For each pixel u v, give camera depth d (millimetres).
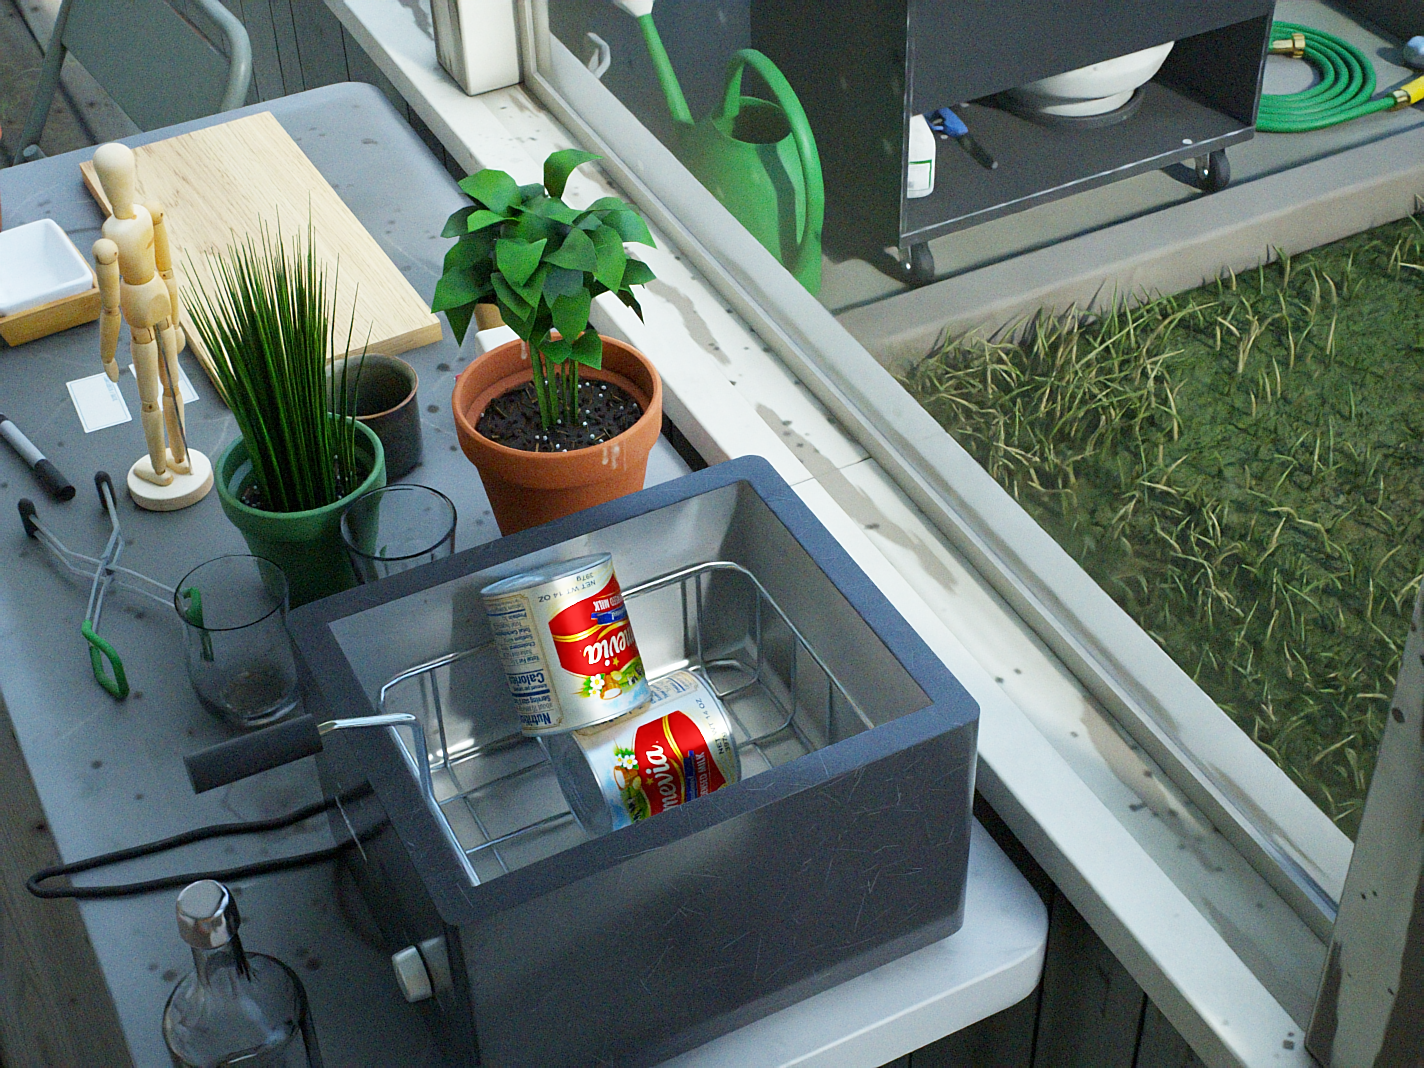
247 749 1108
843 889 1202
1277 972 1219
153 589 1570
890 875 1216
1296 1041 1183
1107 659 1369
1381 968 1083
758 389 1659
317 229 1906
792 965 1223
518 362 1563
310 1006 1278
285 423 1443
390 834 1135
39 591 1572
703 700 1258
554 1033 1155
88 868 1366
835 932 1224
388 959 1303
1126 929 1249
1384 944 1074
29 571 1589
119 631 1536
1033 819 1317
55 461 1690
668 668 1399
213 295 1830
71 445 1706
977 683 1405
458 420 1484
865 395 1576
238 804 1404
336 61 2364
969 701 1177
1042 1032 1449
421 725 1161
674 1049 1217
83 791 1417
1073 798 1326
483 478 1515
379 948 1309
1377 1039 1108
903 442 1542
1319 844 1213
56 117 3618
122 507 1644
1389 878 1051
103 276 1497
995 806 1362
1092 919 1286
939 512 1515
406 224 1944
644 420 1477
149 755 1441
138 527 1625
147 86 2324
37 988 2216
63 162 2047
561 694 1223
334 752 1228
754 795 1128
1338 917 1105
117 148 1467
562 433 1518
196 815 1398
